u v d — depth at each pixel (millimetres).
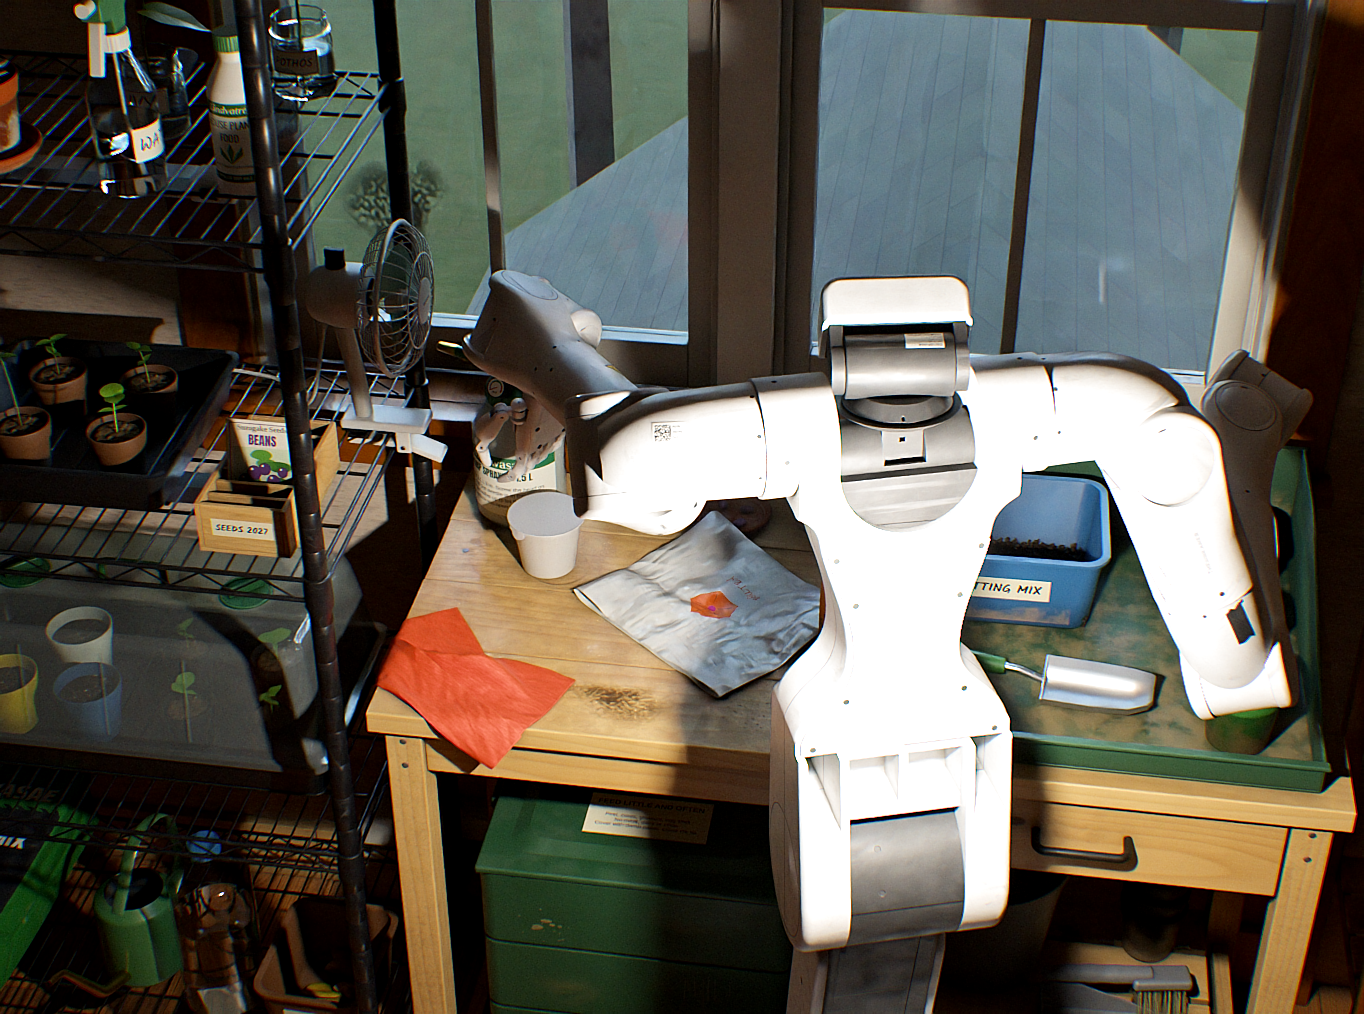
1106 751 2259
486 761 2346
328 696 2374
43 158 2314
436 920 2546
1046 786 2266
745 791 2369
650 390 1775
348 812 2472
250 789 2606
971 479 1792
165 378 2527
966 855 1929
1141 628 2481
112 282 2751
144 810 3250
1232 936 2899
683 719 2350
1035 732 2325
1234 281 2588
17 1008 3053
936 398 1773
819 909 1921
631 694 2385
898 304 1773
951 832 1942
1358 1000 2548
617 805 2571
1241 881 2319
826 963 2061
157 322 2775
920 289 1778
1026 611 2467
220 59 2095
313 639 2337
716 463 1736
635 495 1762
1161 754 2241
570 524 2538
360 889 2544
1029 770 2279
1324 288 2474
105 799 3271
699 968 2532
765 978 2524
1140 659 2432
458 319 2814
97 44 2052
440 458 2547
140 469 2438
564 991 2590
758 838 2523
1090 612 2507
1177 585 1854
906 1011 2132
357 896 2545
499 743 2336
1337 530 2671
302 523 2246
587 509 1775
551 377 2152
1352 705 2753
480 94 2614
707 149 2600
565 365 2149
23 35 2575
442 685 2392
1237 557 1848
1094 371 1791
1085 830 2313
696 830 2534
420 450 2545
